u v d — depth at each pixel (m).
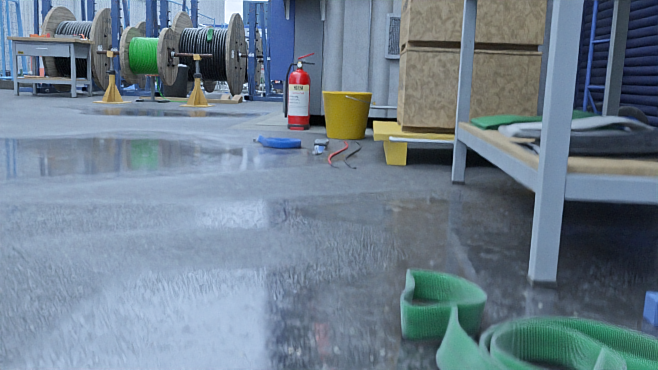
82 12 10.094
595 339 0.831
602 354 0.751
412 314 0.868
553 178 1.108
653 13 4.827
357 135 3.763
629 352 0.806
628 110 3.537
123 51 6.497
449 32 2.667
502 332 0.790
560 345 0.810
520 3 2.633
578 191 1.114
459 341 0.790
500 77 2.682
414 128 2.816
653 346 0.783
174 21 8.446
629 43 5.242
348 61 4.481
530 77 2.674
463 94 2.200
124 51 6.513
